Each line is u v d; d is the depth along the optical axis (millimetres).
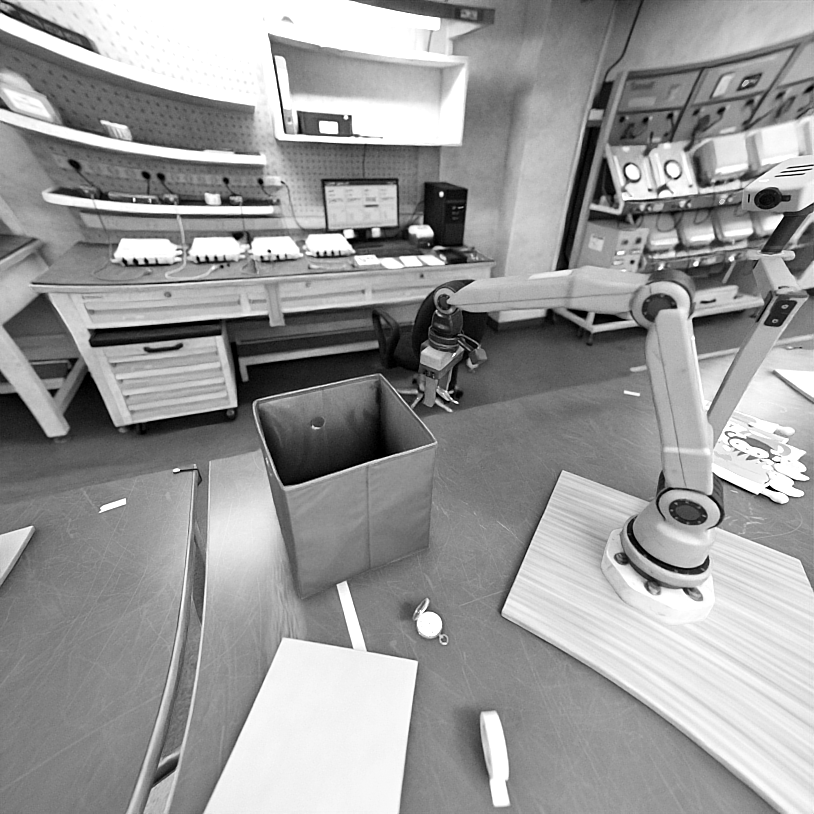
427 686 694
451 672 711
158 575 843
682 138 3650
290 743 631
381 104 2934
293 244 2755
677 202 3500
